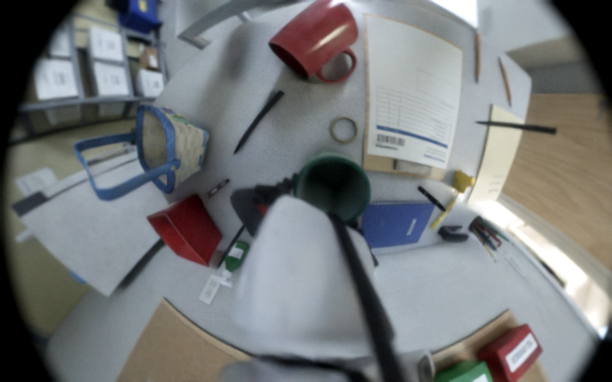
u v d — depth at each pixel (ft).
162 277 0.963
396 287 0.865
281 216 0.258
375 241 1.031
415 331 0.493
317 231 0.273
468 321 0.328
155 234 1.380
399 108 0.480
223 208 1.019
